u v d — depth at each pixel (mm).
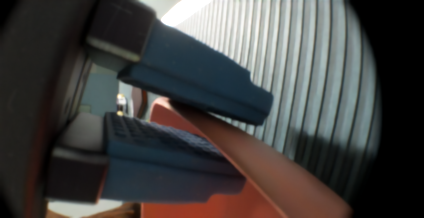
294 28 69
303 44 66
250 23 93
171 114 91
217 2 121
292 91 71
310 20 63
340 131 54
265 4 83
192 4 165
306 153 64
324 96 59
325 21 57
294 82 70
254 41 90
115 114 63
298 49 68
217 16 121
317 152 61
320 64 60
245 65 96
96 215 165
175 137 60
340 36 53
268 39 82
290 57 72
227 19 111
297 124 69
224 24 114
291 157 70
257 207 76
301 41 67
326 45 58
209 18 130
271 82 81
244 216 83
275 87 79
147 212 106
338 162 53
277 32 77
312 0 61
